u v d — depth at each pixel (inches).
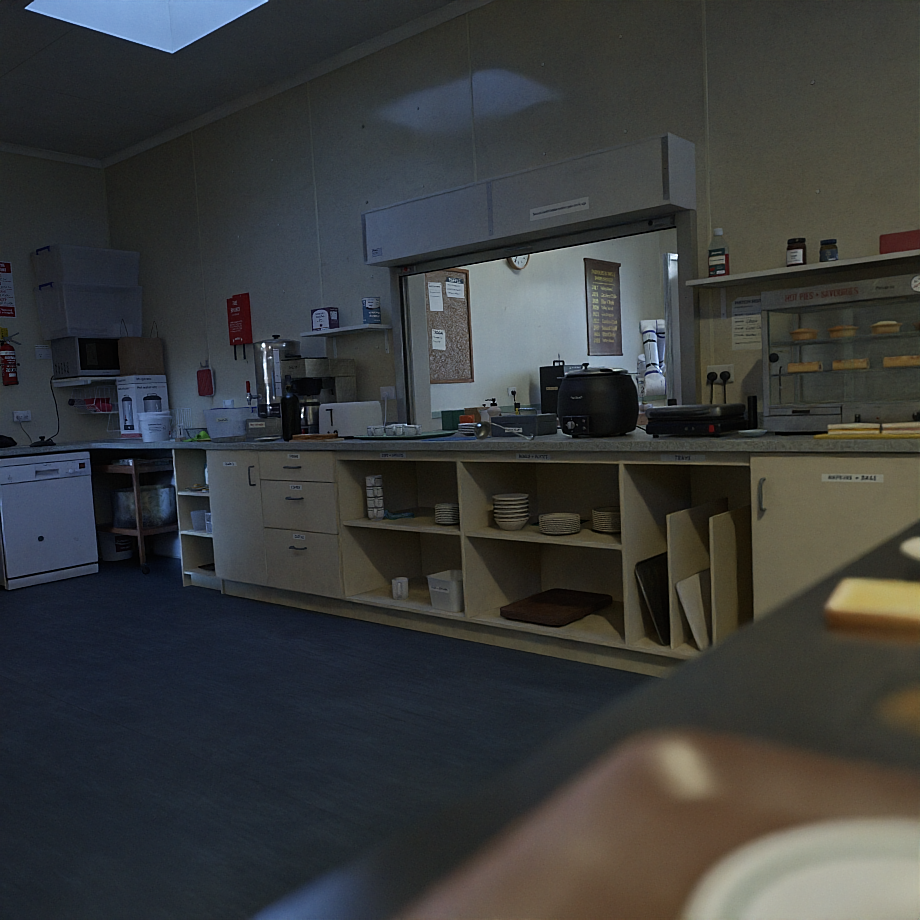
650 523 132.30
